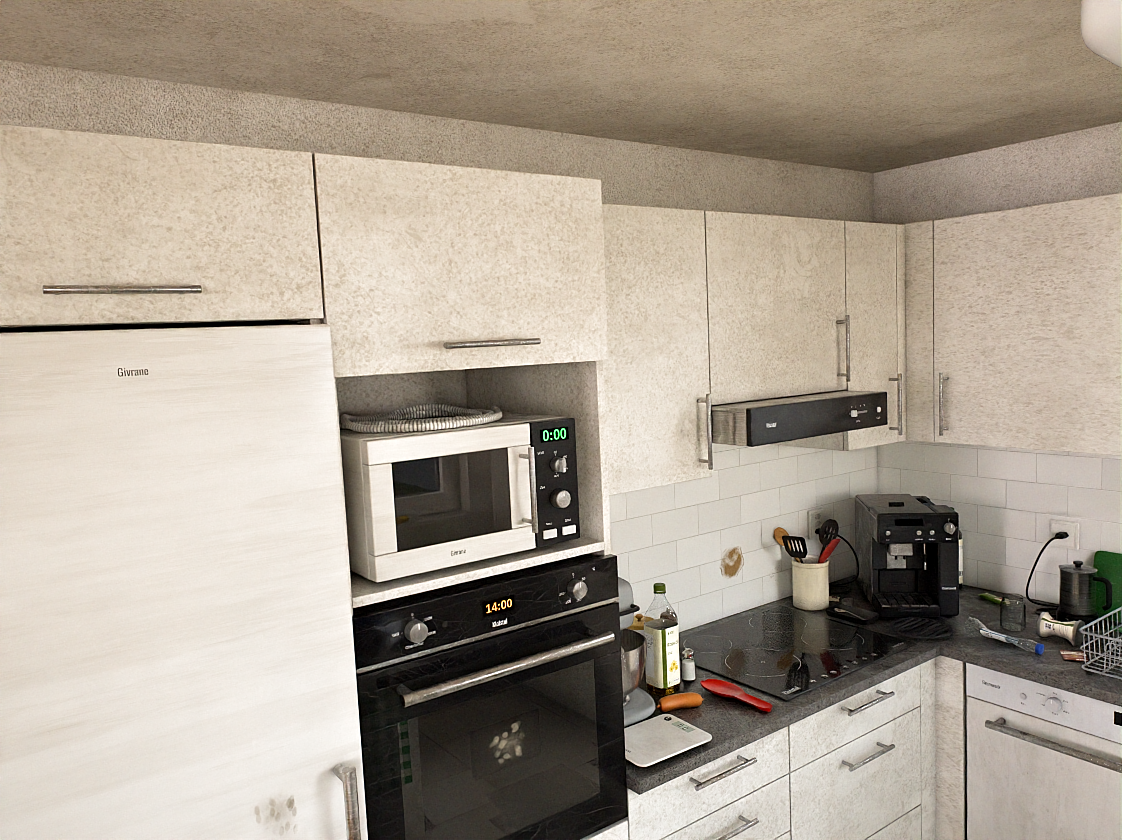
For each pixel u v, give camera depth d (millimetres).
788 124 2417
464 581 1625
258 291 1352
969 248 2635
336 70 1769
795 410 2301
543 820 1738
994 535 2999
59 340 1165
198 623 1291
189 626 1284
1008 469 2937
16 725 1158
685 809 1985
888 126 2498
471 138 2221
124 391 1216
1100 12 1431
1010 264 2541
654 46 1712
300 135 1958
